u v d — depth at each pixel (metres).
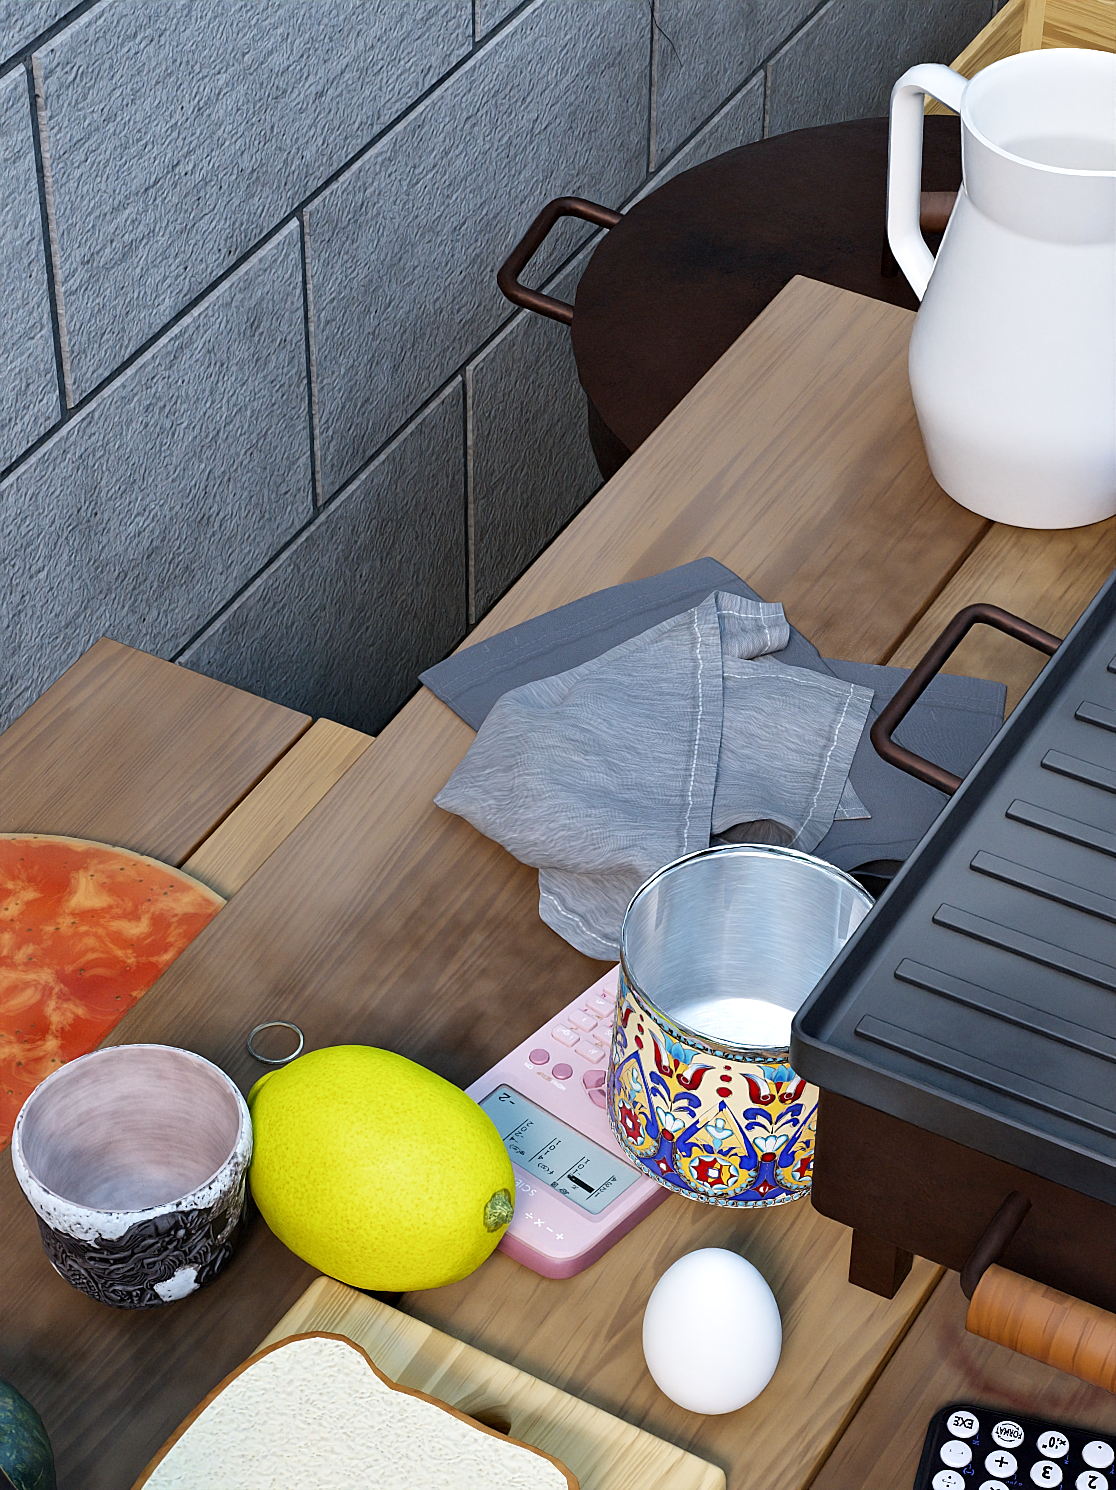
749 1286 1.120
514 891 1.325
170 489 2.036
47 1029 1.652
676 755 1.350
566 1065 1.243
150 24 1.855
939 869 1.177
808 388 1.553
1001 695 1.403
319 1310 1.160
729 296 2.114
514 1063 1.245
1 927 1.699
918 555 1.470
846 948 1.127
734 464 1.513
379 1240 1.139
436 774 1.371
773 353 1.572
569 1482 1.063
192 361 2.009
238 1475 1.064
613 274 2.158
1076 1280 1.113
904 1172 1.124
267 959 1.298
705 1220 1.210
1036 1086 1.104
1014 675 1.416
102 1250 1.139
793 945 1.228
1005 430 1.437
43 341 1.866
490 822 1.328
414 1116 1.145
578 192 2.386
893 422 1.535
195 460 2.050
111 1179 1.202
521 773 1.330
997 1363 1.166
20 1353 1.167
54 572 1.955
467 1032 1.272
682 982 1.240
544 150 2.318
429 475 2.330
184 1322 1.176
